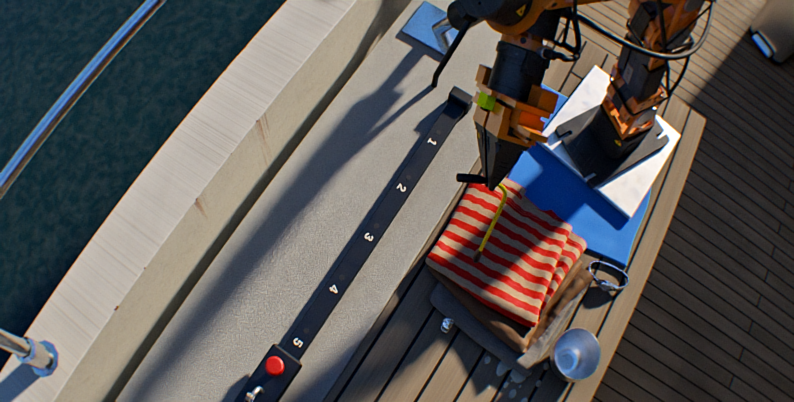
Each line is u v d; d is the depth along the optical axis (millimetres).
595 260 1038
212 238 1111
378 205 1073
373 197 1079
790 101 2224
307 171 1096
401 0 1353
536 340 962
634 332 1848
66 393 870
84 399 935
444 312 989
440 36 1206
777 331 1835
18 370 846
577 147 1096
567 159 1097
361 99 1155
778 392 1748
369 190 1084
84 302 896
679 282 1913
